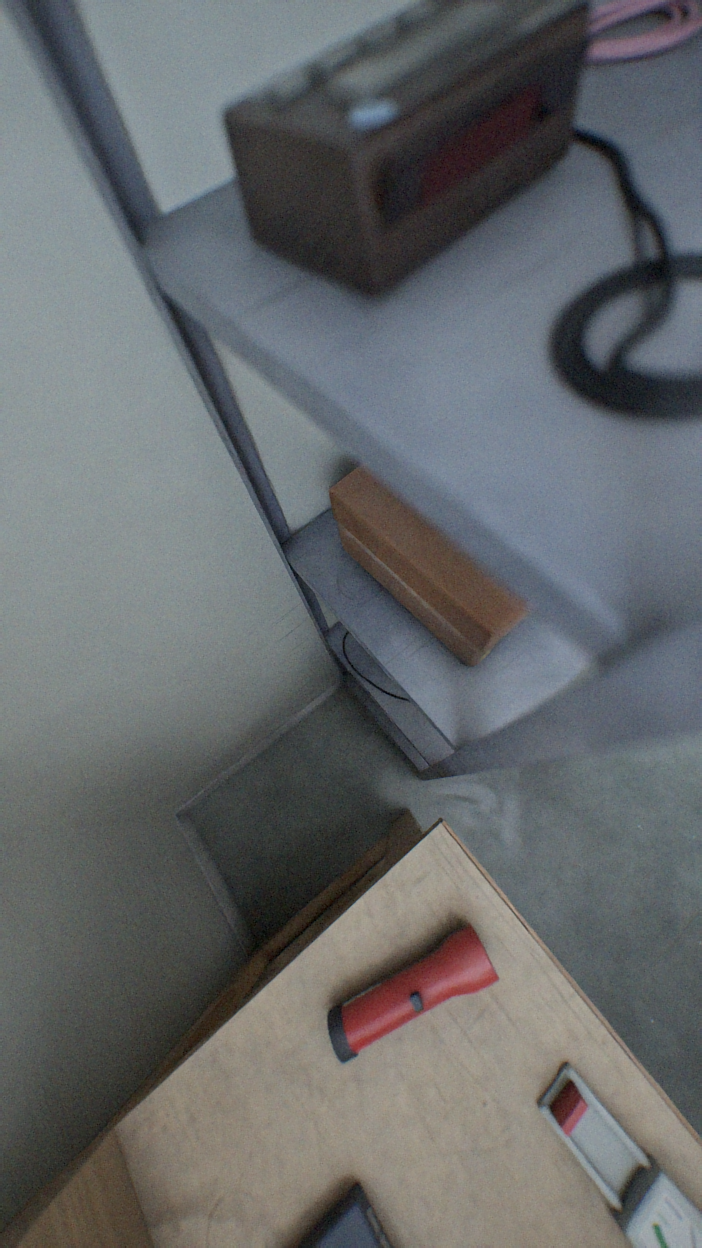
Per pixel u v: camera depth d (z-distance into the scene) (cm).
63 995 66.6
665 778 129.4
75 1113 57.3
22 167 24.3
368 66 17.9
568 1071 41.9
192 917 108.1
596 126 25.9
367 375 19.1
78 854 89.1
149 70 24.7
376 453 18.5
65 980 68.5
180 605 62.1
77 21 22.0
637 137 24.8
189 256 25.5
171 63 25.0
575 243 21.3
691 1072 103.0
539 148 22.0
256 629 82.4
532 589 15.4
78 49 21.8
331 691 148.3
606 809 128.0
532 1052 43.6
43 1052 58.9
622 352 16.9
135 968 82.0
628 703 14.5
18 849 77.4
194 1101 45.3
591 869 122.3
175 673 74.9
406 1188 40.8
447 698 51.8
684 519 14.2
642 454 15.5
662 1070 103.8
